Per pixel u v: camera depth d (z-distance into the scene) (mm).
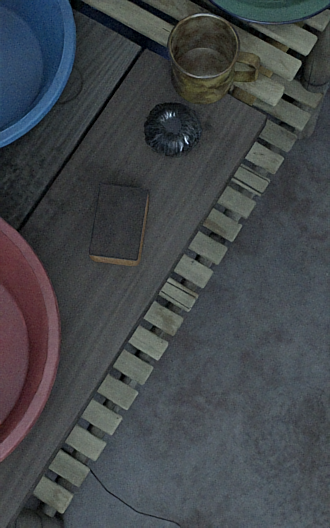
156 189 1212
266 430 1923
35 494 1671
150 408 1936
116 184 1214
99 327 1165
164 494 1891
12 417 1071
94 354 1156
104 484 1897
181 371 1956
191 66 1254
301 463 1905
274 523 1875
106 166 1221
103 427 1700
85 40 1268
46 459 1124
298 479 1897
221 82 1192
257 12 1255
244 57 1181
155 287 1178
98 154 1225
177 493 1891
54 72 1148
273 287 2001
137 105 1243
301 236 2030
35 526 1502
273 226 2037
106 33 1271
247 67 1256
